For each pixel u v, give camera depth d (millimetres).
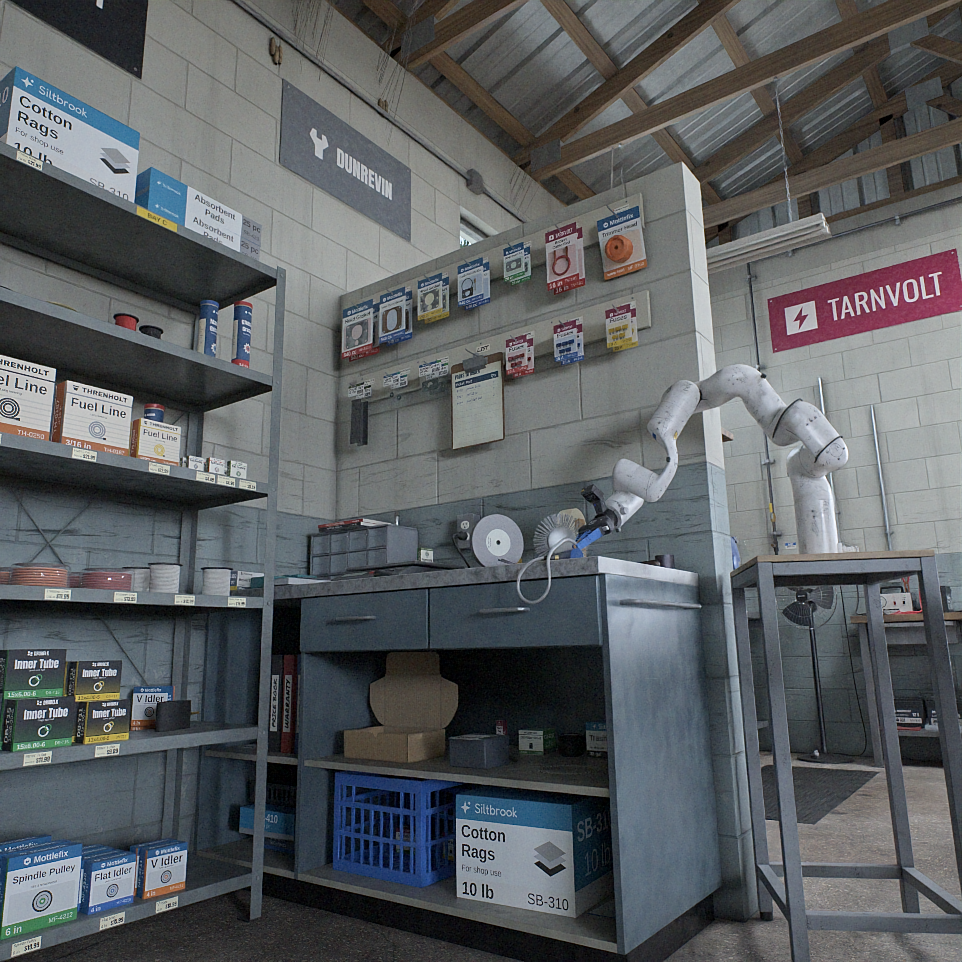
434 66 4304
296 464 3027
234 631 2672
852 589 5049
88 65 2551
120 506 2427
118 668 1983
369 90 3720
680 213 2445
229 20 3072
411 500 2921
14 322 1985
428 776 1976
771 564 1815
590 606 1752
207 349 2378
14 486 2185
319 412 3164
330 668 2373
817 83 5200
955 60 4727
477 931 1865
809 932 1928
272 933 1994
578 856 1817
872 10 3823
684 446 2310
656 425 2024
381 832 2121
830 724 4997
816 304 5478
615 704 1714
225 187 2938
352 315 3153
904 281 5160
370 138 3678
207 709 2548
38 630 2182
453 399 2794
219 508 2717
